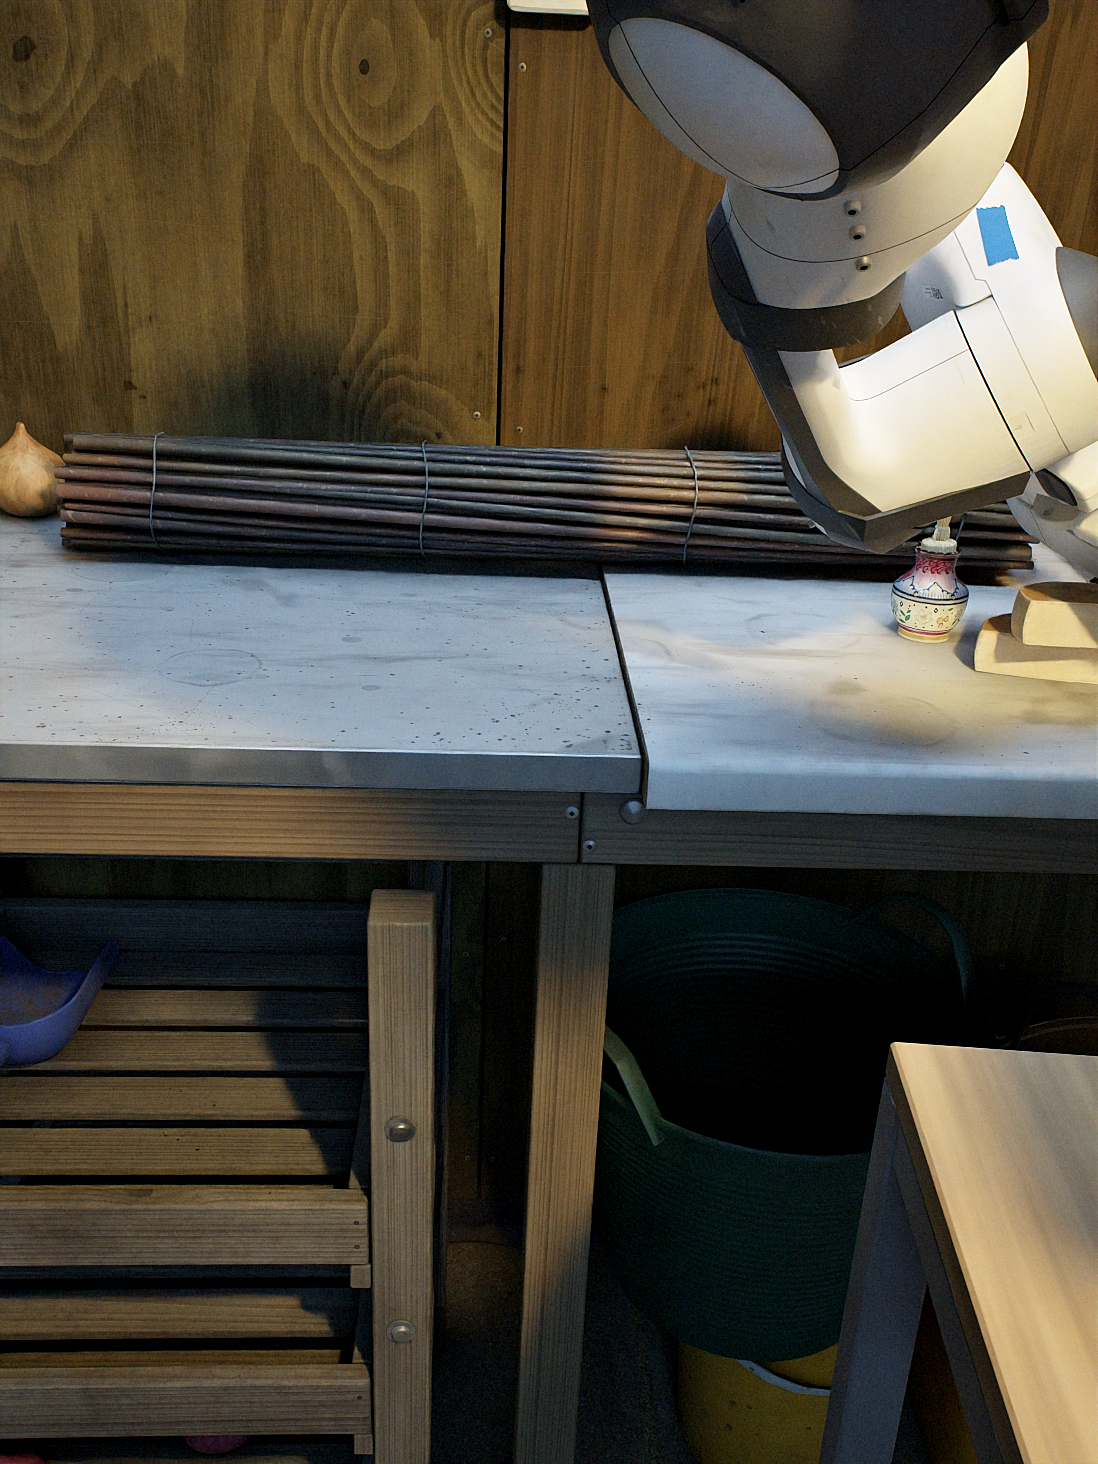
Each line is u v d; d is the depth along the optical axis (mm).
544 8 1062
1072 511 799
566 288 1188
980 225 674
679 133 332
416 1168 891
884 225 487
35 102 1116
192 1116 1052
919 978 1277
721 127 318
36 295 1179
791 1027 1378
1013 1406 364
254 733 747
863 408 668
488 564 1069
